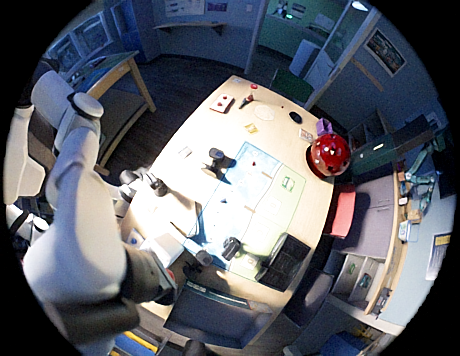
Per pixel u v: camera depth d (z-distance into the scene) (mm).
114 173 1210
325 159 476
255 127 637
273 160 600
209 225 502
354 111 1307
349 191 626
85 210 53
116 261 60
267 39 1993
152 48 1488
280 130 655
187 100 1553
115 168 1225
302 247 485
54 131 85
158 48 1604
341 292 771
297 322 410
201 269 455
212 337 329
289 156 620
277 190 566
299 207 560
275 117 676
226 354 737
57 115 74
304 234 531
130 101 1226
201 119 620
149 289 105
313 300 457
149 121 1420
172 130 1414
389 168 705
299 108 730
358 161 854
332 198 733
